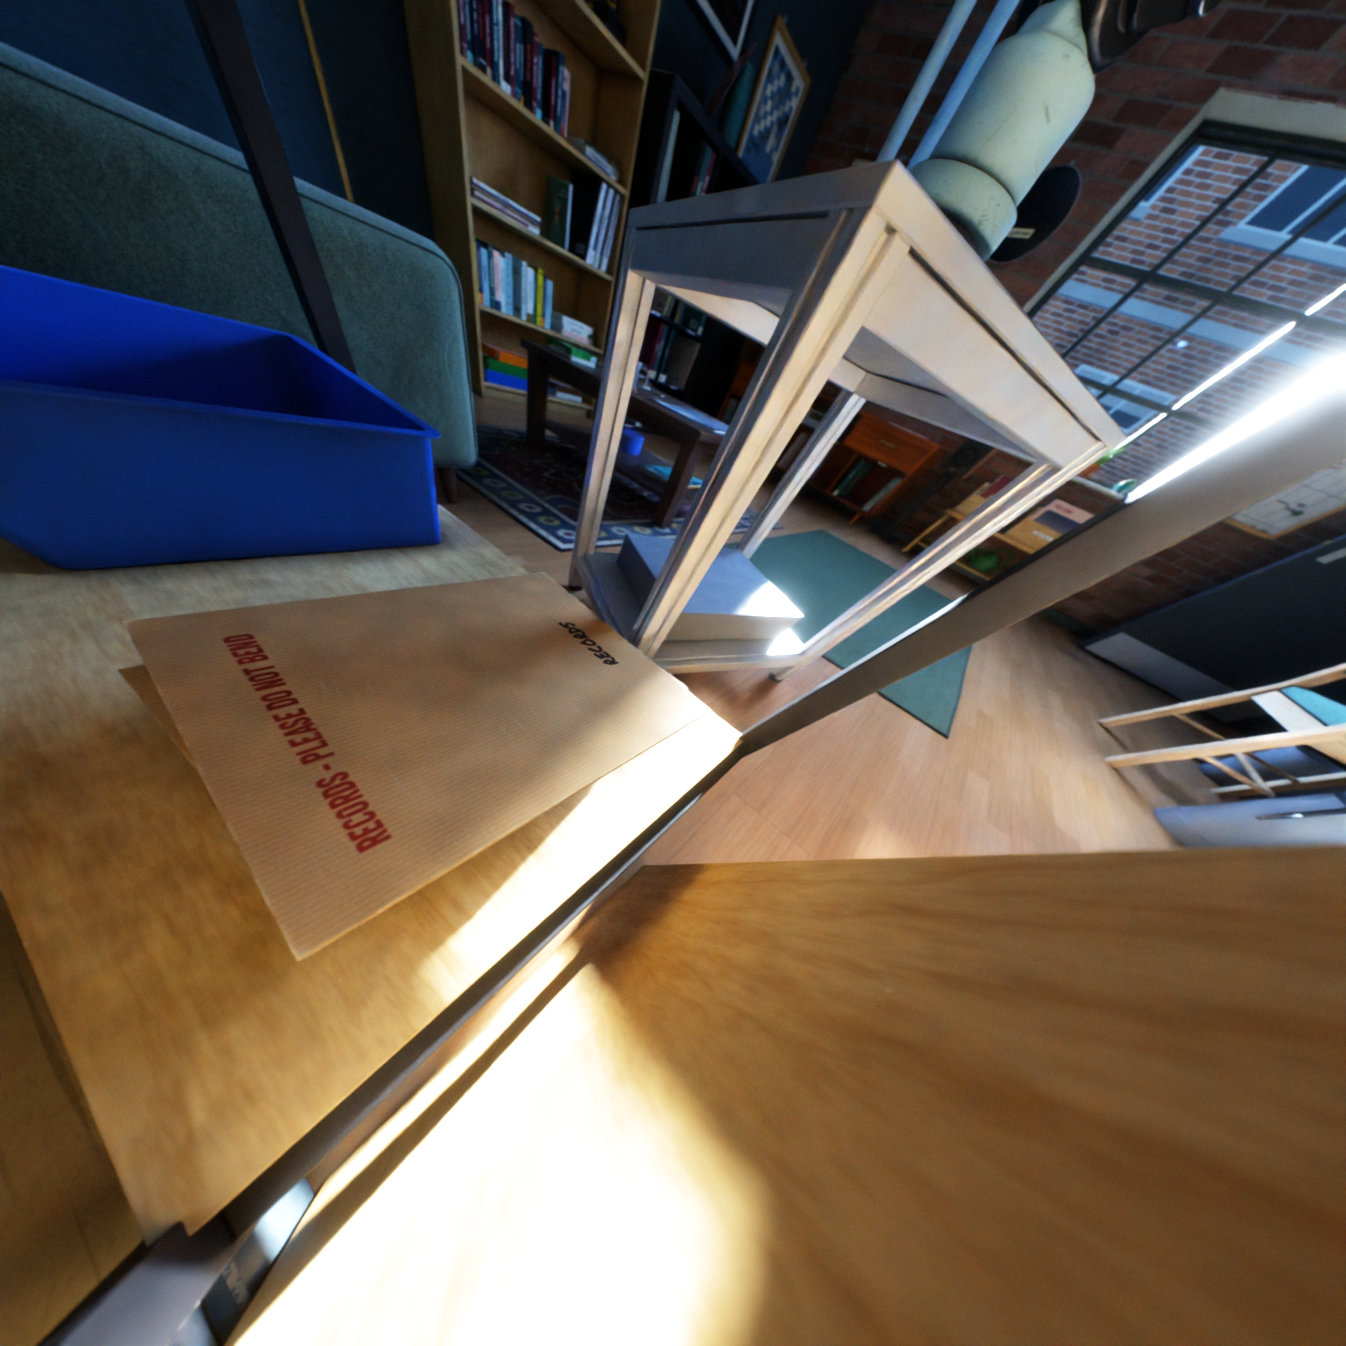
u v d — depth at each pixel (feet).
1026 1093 0.238
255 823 0.621
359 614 1.011
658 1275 0.281
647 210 1.200
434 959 0.761
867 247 0.624
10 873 0.661
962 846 2.361
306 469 1.220
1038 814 2.892
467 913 0.832
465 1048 1.030
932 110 6.048
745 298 0.977
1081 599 8.308
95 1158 0.654
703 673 2.773
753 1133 0.327
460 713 0.896
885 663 0.935
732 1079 0.388
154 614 1.089
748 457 0.941
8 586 1.011
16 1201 0.558
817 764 2.465
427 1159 0.647
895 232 0.622
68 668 0.918
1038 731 4.012
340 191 4.356
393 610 1.062
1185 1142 0.186
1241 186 5.255
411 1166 0.661
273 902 0.561
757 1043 0.407
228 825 0.608
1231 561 6.765
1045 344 0.885
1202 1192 0.172
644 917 1.011
